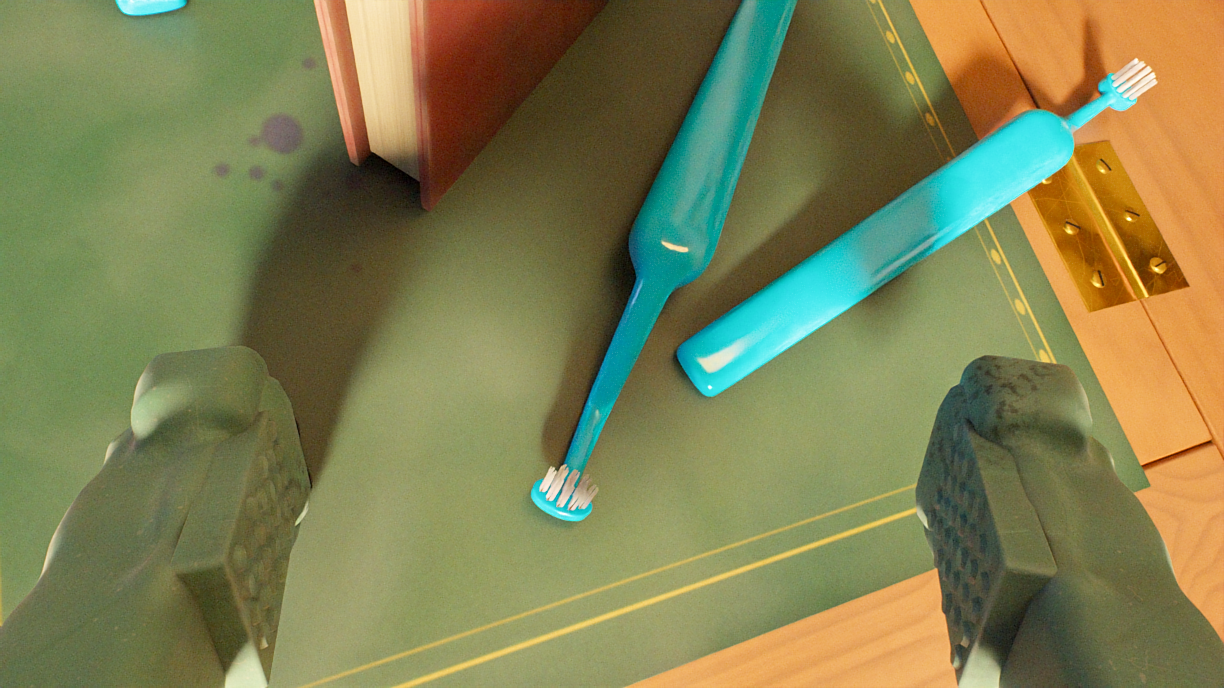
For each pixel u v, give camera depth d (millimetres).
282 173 141
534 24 138
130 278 128
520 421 136
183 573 73
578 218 154
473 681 119
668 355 148
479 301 142
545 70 162
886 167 181
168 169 136
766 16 176
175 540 77
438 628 120
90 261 127
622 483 136
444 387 134
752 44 169
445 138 130
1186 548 163
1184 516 166
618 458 138
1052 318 177
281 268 135
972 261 177
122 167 134
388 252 141
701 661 129
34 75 136
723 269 158
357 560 121
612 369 134
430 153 127
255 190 139
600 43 172
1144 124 213
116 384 121
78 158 133
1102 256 189
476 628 121
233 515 80
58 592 72
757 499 142
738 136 153
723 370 143
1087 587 74
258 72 148
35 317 122
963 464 95
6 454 114
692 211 137
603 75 169
